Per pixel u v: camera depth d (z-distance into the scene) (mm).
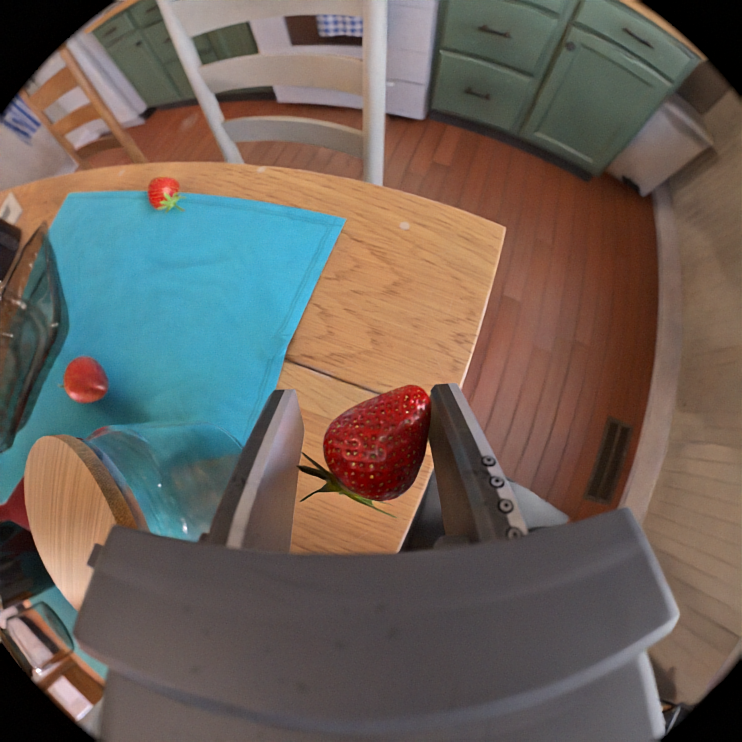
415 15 492
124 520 72
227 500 54
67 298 211
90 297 209
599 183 1012
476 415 940
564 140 817
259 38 638
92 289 210
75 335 206
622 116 559
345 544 186
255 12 170
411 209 206
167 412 196
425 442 88
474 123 990
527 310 965
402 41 617
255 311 200
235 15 170
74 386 161
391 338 197
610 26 260
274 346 194
